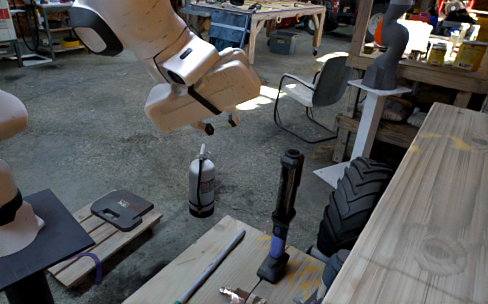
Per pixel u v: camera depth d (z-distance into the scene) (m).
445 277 0.247
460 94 2.438
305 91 3.667
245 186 2.778
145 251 2.101
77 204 2.457
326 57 7.023
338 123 3.007
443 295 0.233
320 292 0.743
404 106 3.038
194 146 3.325
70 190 2.597
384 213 0.310
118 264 1.998
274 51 7.107
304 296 0.824
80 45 6.162
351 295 0.229
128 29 0.443
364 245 0.272
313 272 0.891
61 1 5.518
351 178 1.741
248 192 2.707
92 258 1.824
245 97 0.545
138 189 2.659
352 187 1.711
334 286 0.235
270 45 7.088
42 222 0.959
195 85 0.534
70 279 1.697
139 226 2.066
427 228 0.294
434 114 0.541
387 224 0.296
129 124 3.682
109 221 2.055
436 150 0.428
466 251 0.272
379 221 0.299
